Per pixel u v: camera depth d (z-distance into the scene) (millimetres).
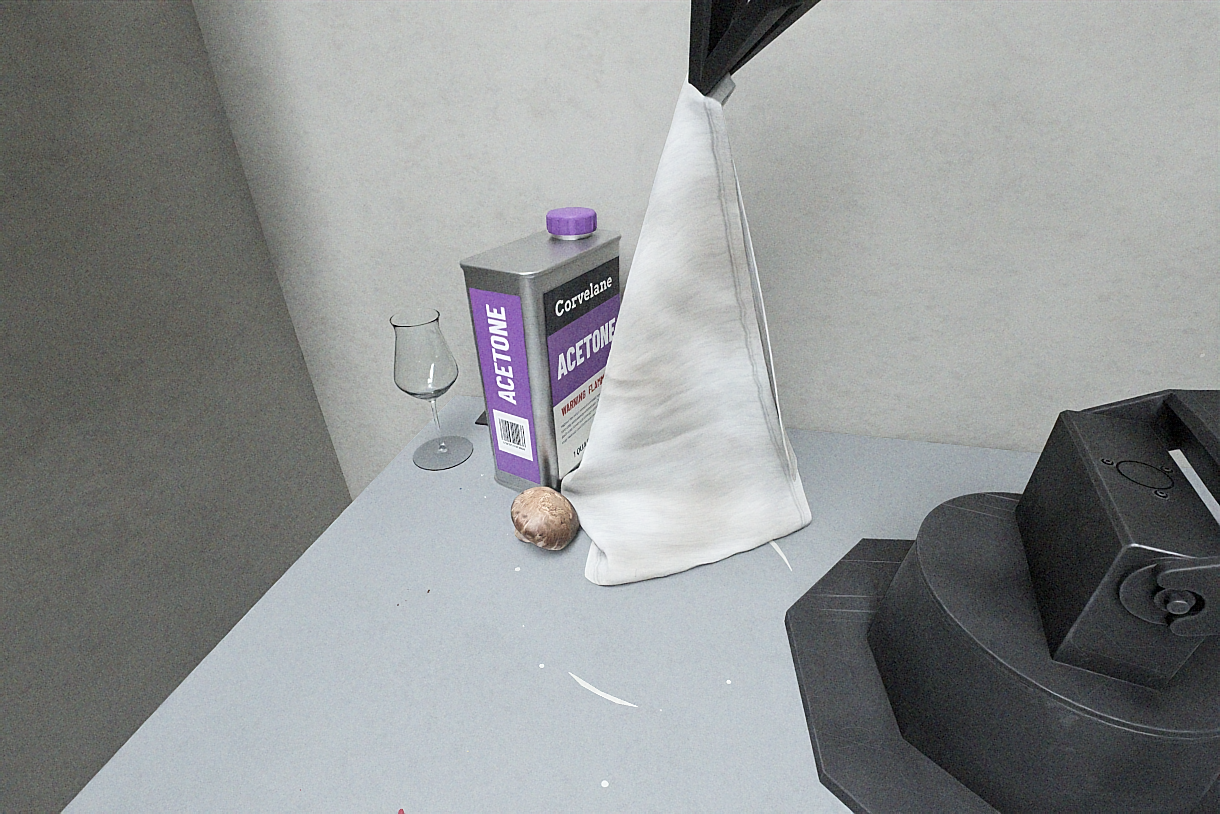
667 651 289
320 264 510
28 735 350
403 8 384
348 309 529
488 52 386
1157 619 163
